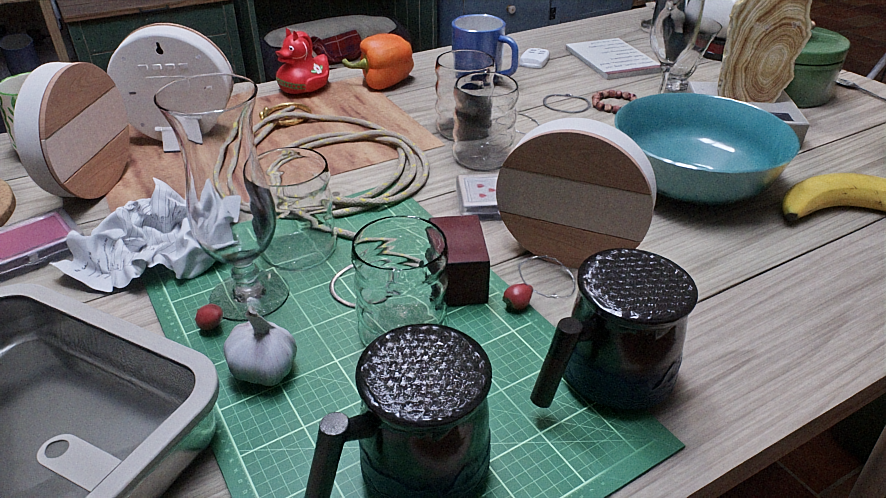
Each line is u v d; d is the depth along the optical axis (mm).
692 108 848
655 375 494
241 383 547
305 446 497
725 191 706
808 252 705
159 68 823
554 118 959
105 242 679
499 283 652
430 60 1143
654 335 474
